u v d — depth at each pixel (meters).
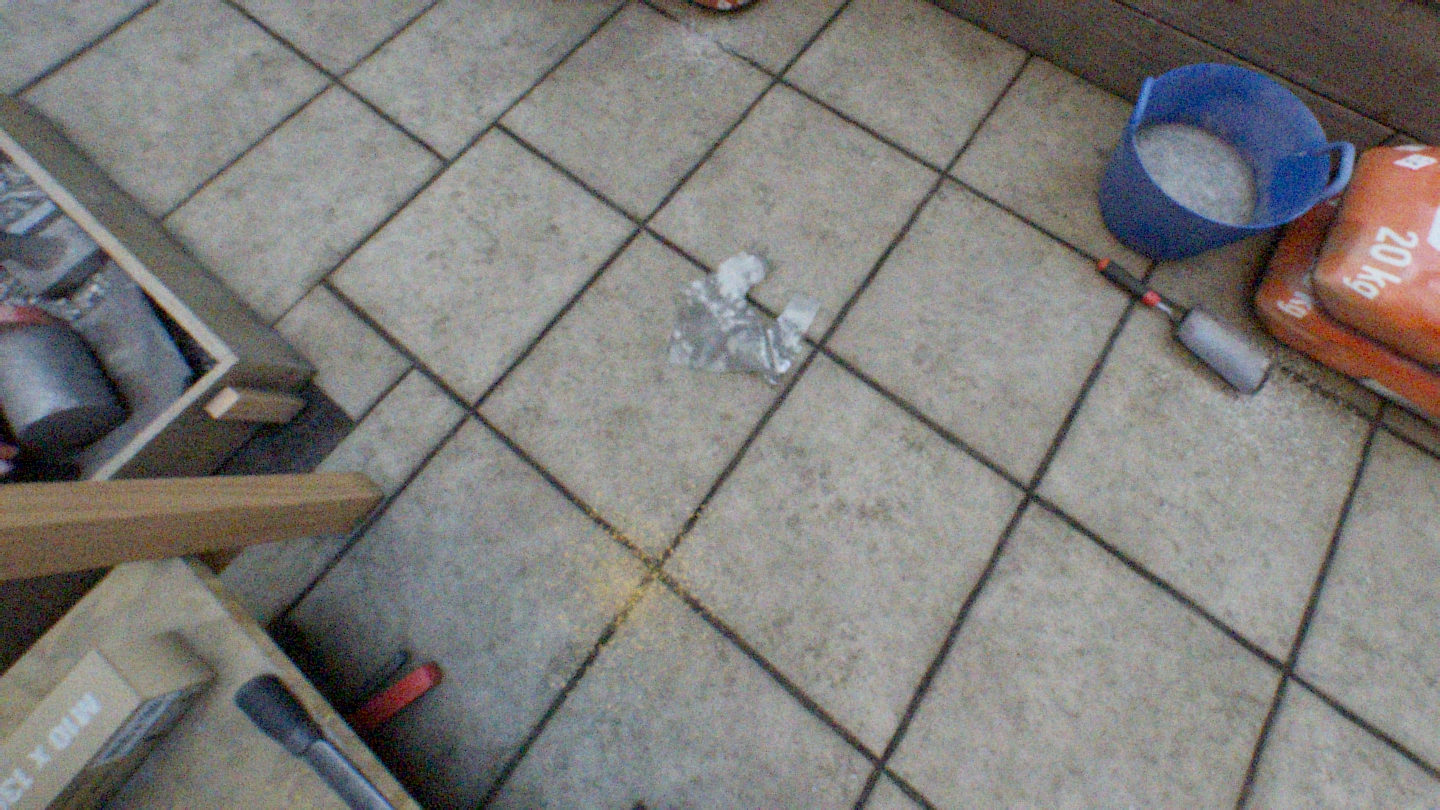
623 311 0.979
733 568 0.831
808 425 0.905
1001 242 1.017
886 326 0.962
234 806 0.562
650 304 0.983
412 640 0.802
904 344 0.950
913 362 0.939
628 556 0.839
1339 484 0.863
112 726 0.531
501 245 1.027
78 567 0.561
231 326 0.892
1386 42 0.768
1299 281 0.863
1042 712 0.763
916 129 1.109
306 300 0.991
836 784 0.737
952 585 0.818
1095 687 0.773
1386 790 0.728
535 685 0.781
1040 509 0.854
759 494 0.868
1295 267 0.879
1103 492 0.862
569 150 1.100
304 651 0.798
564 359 0.948
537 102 1.142
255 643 0.613
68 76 1.180
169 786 0.568
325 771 0.561
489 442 0.899
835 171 1.077
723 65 1.174
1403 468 0.870
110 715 0.534
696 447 0.892
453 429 0.913
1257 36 0.865
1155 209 0.831
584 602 0.818
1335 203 0.912
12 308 0.838
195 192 1.081
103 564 0.579
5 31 1.228
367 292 0.996
